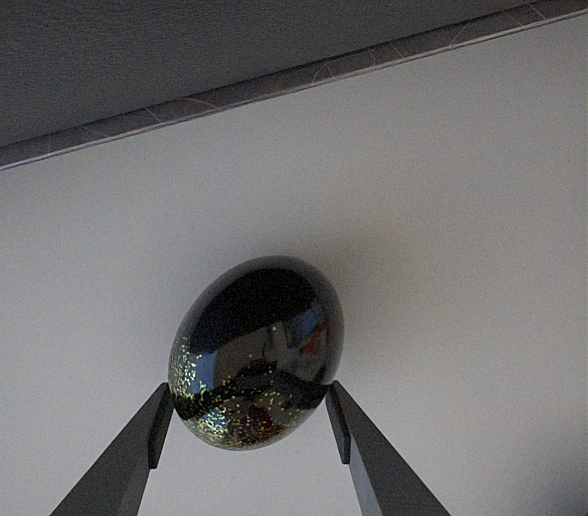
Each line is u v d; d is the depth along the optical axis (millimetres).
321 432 178
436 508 102
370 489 110
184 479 182
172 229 164
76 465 182
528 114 155
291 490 183
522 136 157
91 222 164
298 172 160
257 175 160
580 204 161
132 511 112
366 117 156
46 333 172
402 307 168
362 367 173
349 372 173
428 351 171
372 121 157
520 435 177
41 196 163
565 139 157
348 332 170
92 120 148
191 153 159
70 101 112
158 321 171
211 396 128
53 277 168
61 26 63
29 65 76
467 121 156
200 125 158
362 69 150
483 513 183
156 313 170
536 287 166
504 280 166
